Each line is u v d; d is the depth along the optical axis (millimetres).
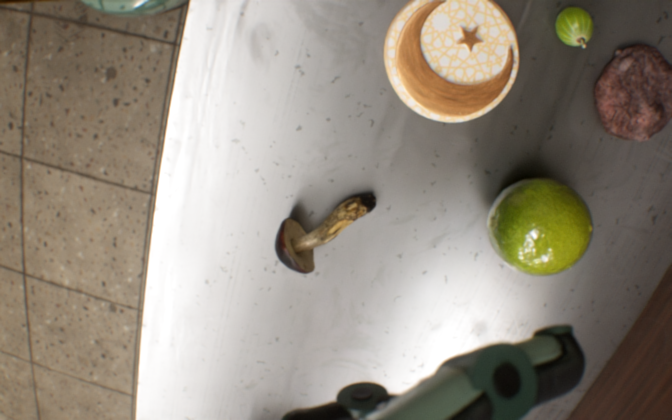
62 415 1737
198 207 321
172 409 407
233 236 330
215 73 283
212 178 312
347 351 371
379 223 323
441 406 75
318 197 316
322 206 319
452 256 333
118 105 1205
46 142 1250
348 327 361
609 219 318
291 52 277
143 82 1179
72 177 1294
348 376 382
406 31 259
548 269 272
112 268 1420
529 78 279
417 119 293
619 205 313
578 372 88
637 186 307
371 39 273
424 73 269
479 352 81
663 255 330
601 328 360
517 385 80
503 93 274
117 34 1126
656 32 262
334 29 271
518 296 347
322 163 306
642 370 332
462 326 359
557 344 89
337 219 303
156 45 1139
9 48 1135
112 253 1397
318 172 309
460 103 275
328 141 300
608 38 266
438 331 361
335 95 288
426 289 345
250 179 312
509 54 262
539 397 84
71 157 1268
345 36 273
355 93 287
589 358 373
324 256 335
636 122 276
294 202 318
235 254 336
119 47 1140
